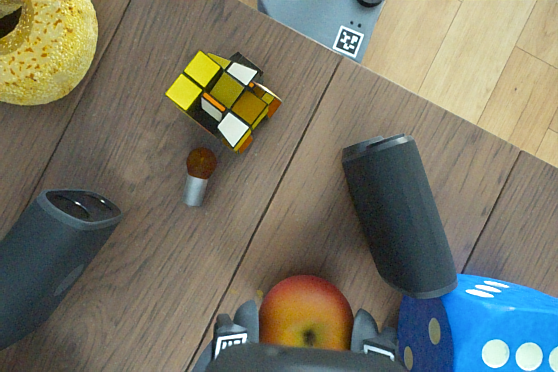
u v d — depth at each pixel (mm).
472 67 1059
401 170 216
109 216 254
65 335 288
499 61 1063
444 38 1055
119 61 288
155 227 290
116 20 288
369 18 882
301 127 295
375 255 267
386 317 300
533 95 1069
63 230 211
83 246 229
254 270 294
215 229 293
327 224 297
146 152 289
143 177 290
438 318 235
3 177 284
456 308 224
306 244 296
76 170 287
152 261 290
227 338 202
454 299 229
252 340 223
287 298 240
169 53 290
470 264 303
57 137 286
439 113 301
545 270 306
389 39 1047
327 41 877
